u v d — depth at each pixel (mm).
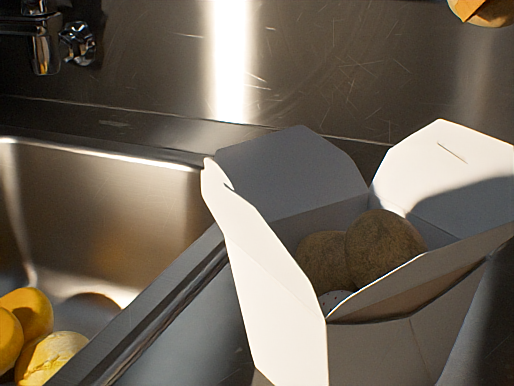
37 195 795
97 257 789
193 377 421
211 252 547
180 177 705
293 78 750
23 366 654
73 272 811
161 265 754
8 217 819
